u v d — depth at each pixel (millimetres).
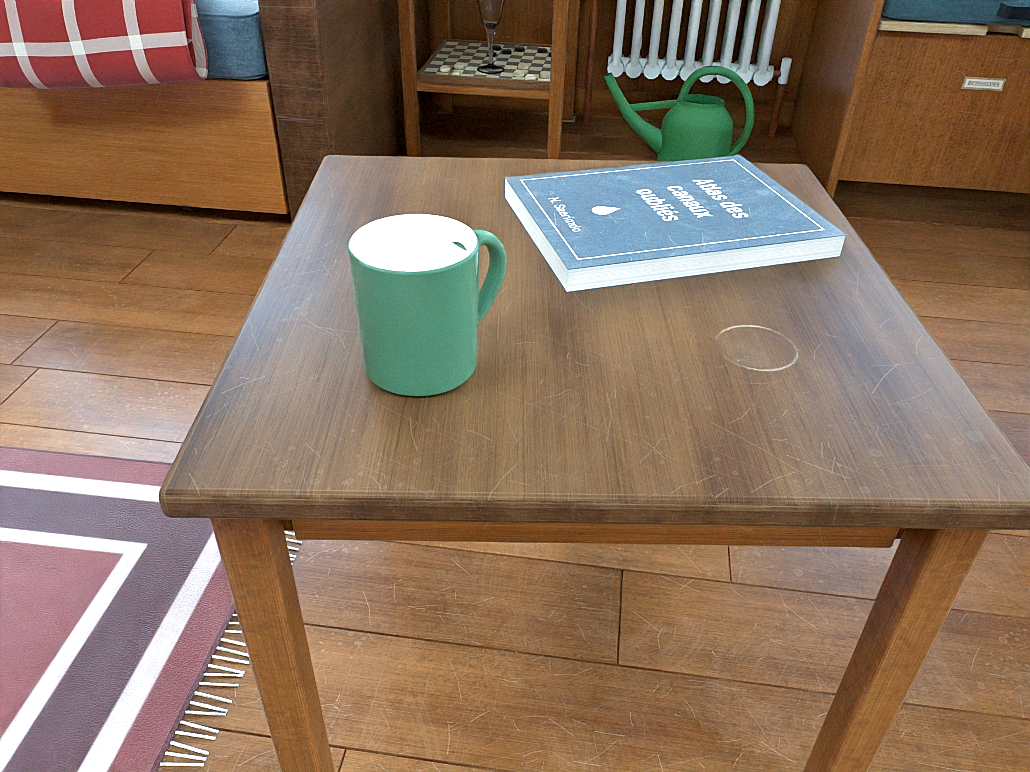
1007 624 951
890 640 579
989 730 844
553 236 695
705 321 631
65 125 1649
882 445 518
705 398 553
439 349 525
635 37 2082
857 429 530
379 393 551
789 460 505
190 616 934
